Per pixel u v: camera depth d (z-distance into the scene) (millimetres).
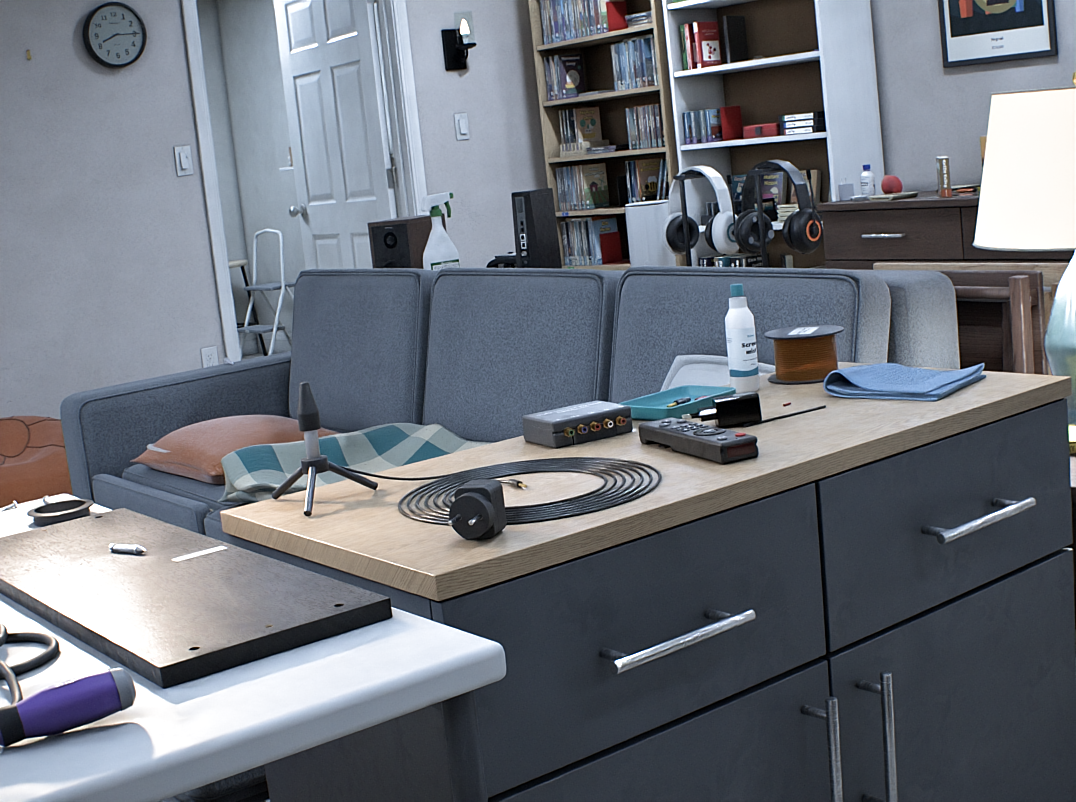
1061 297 2157
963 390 1705
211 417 3840
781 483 1420
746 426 1635
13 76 5356
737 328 1834
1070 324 2136
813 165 5588
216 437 3392
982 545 1634
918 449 1551
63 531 1458
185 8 5734
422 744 1264
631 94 6032
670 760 1362
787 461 1445
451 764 1054
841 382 1771
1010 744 1701
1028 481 1681
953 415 1579
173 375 3852
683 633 1359
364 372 3595
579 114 6315
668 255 3460
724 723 1402
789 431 1586
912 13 5117
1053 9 4654
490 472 1533
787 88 5616
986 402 1621
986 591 1646
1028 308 2515
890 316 2493
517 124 6778
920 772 1597
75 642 1135
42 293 5491
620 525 1299
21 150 5398
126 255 5685
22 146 5399
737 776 1418
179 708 965
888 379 1762
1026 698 1714
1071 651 1766
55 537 1435
